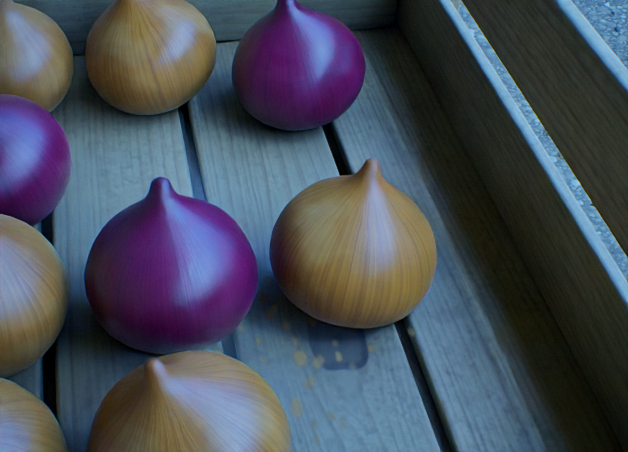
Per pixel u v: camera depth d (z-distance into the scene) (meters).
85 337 0.413
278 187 0.491
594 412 0.392
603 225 0.936
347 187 0.392
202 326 0.376
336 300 0.386
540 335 0.422
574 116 0.380
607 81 0.349
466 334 0.421
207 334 0.381
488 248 0.462
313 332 0.420
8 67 0.482
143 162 0.502
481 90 0.479
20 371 0.386
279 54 0.487
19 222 0.391
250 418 0.318
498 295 0.439
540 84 0.408
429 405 0.404
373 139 0.523
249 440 0.314
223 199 0.483
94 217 0.470
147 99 0.505
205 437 0.309
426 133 0.529
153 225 0.373
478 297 0.438
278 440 0.324
